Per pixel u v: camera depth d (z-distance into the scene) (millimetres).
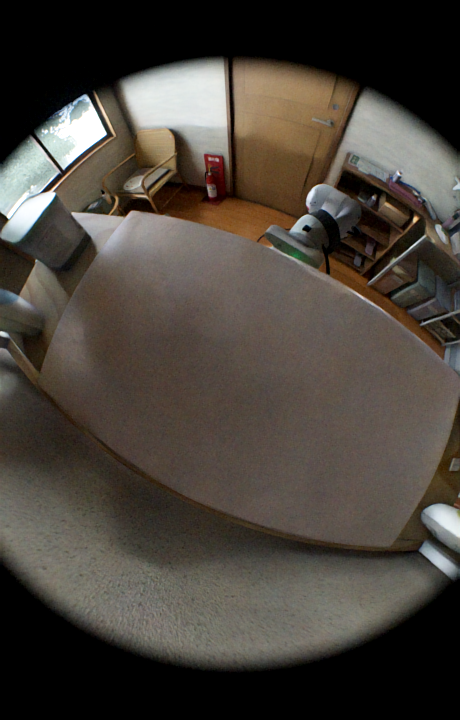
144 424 183
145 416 184
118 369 189
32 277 212
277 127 701
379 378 184
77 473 145
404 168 550
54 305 204
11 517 53
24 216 115
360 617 64
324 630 56
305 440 179
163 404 185
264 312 192
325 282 195
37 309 204
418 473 169
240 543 164
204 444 181
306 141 738
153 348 190
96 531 98
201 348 190
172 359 189
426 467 169
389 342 188
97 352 191
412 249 834
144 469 179
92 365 190
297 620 69
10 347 200
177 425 183
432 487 169
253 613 75
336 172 876
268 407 183
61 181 732
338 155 736
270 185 1271
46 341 198
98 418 184
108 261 203
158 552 112
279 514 172
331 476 175
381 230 1032
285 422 182
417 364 184
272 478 176
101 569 69
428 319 1349
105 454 206
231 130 815
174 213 1554
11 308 139
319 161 858
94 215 220
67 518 91
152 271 199
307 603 89
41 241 134
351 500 171
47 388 189
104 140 771
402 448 175
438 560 108
